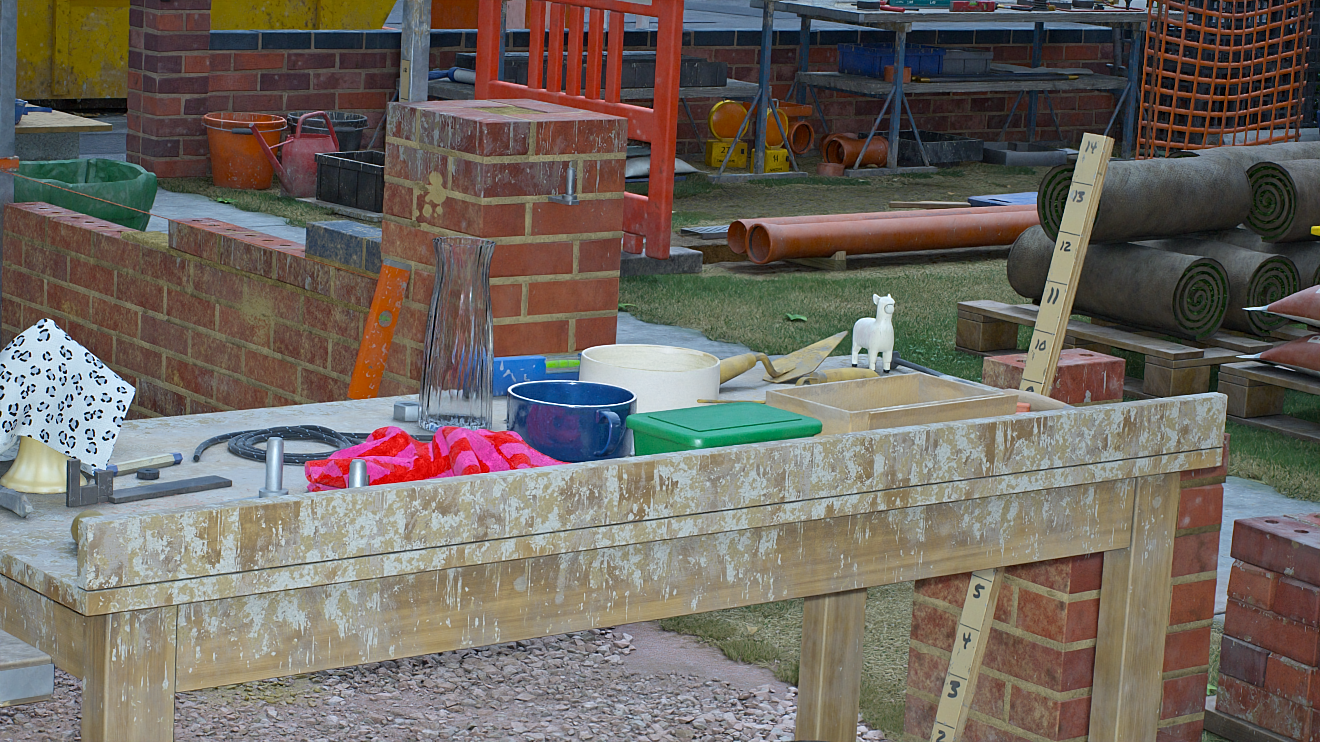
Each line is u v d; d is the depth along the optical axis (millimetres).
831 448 3118
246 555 2709
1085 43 13991
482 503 2858
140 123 11154
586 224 5824
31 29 12735
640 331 8648
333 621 2817
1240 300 8215
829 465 3120
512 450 3029
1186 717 4786
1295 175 8383
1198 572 4742
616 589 3018
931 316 9110
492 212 5685
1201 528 4727
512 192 5704
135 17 11122
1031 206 10680
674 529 3008
